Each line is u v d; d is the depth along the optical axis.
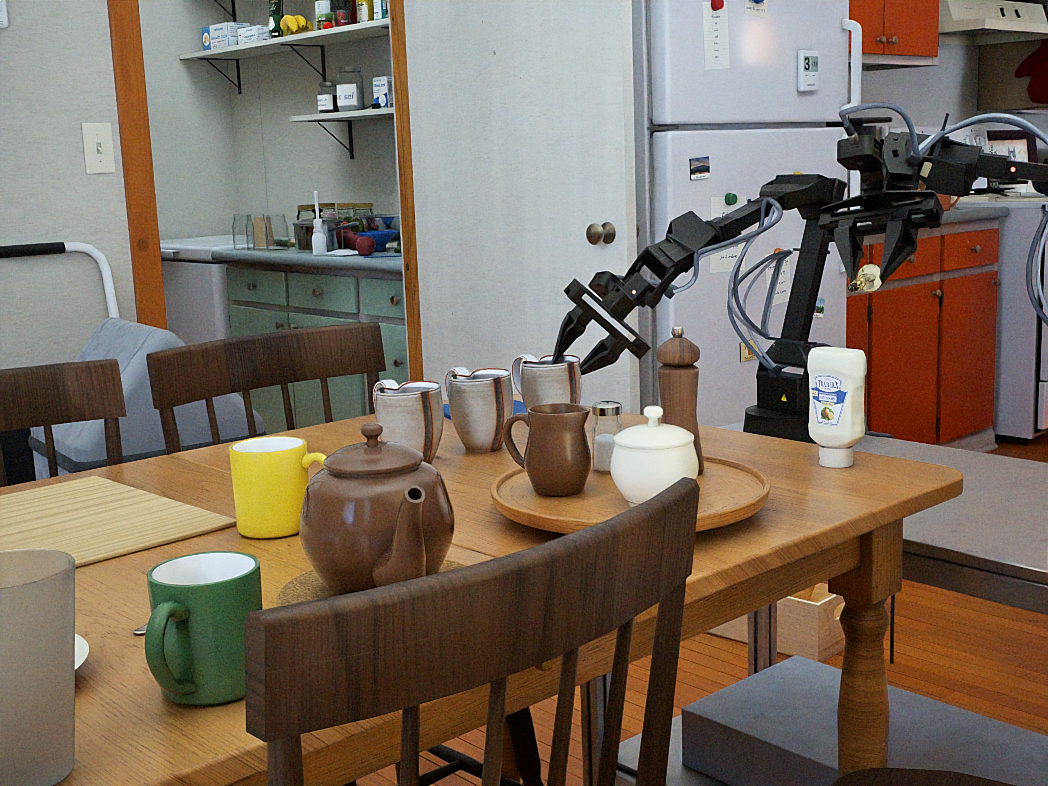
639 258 1.836
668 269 1.812
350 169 5.064
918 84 5.190
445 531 1.128
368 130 4.936
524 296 3.251
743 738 1.980
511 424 1.413
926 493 1.460
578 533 0.894
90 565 1.298
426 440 1.628
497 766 0.885
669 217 3.094
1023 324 4.703
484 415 1.699
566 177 3.074
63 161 2.865
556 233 3.129
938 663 2.830
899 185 1.615
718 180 3.195
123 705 0.955
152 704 0.954
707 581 1.204
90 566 1.295
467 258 3.397
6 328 2.820
